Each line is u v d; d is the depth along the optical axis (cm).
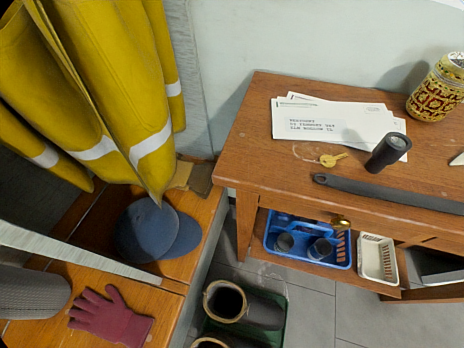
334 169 31.4
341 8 34.8
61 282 50.7
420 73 39.6
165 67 33.5
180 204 66.4
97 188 69.4
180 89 39.7
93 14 19.4
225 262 99.1
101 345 47.0
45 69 21.2
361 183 29.7
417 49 36.7
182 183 65.8
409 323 86.3
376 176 30.8
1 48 16.5
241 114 38.1
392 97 41.1
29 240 20.1
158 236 52.1
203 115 58.2
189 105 56.5
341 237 83.8
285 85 43.1
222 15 40.3
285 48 42.2
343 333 84.3
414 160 32.5
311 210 38.4
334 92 41.9
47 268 55.8
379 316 87.5
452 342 82.5
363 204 28.3
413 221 27.0
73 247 25.2
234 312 84.0
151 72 27.2
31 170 52.9
